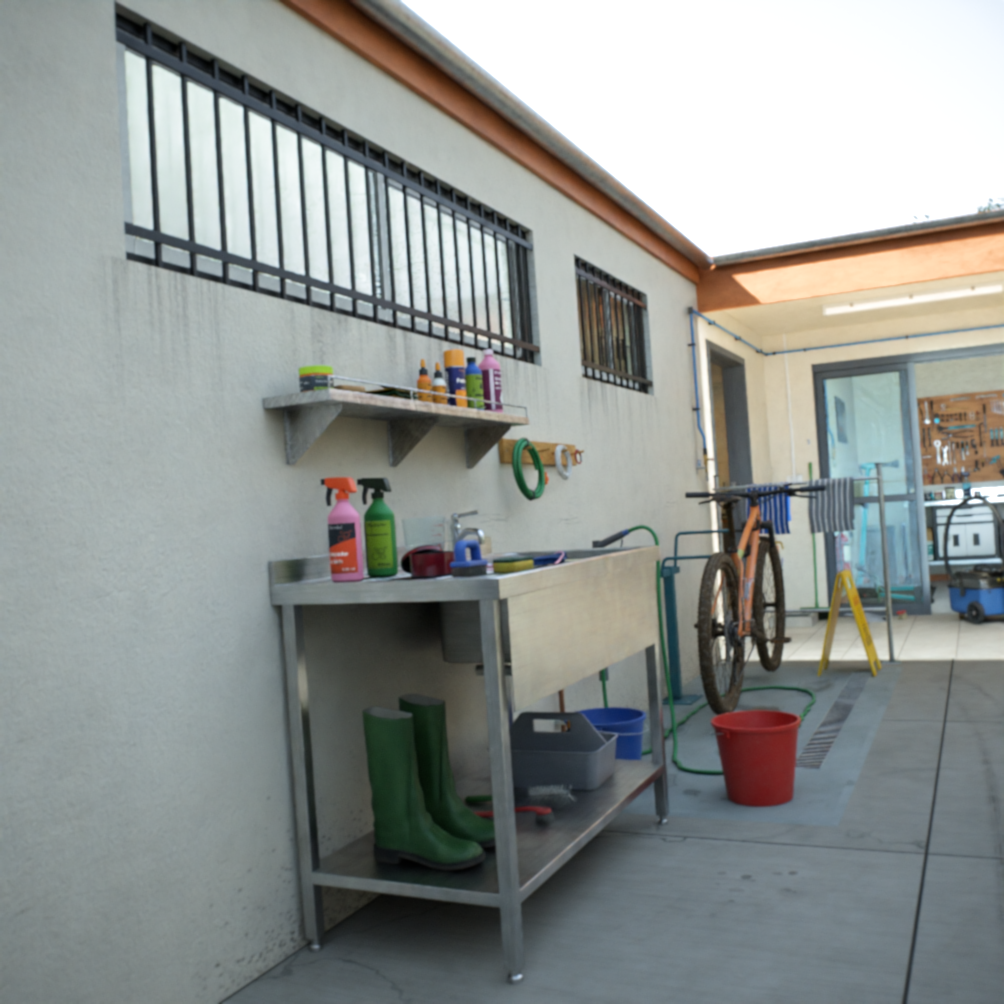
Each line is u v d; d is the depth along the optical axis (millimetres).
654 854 2942
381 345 2965
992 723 4221
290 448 2526
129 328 2073
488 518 3531
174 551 2150
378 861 2451
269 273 2513
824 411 8255
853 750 3943
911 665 5747
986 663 5629
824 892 2563
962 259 5778
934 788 3380
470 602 2863
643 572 3092
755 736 3281
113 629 1984
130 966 1958
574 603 2561
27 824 1772
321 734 2577
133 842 1990
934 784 3423
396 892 2303
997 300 7380
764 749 3282
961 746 3890
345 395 2423
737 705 4970
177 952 2074
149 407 2111
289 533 2514
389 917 2600
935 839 2884
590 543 4426
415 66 3209
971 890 2497
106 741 1948
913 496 7959
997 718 4303
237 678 2304
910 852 2801
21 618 1792
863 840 2926
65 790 1852
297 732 2415
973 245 5750
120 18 2138
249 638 2351
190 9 2296
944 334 7793
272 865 2368
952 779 3463
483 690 3411
